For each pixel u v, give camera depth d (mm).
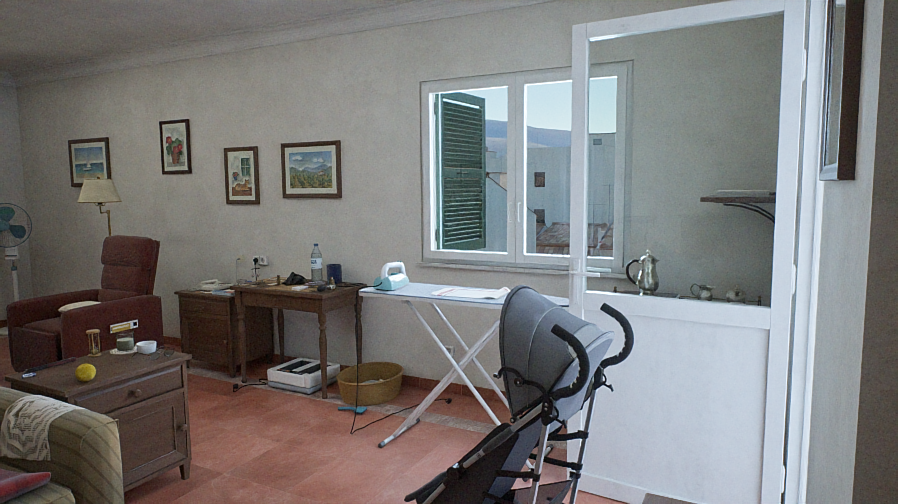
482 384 3998
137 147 5417
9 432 2183
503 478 1945
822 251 1387
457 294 3092
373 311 4360
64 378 2524
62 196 6033
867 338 814
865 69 893
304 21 4268
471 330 3998
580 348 1587
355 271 4401
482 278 3924
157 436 2769
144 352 2886
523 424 1719
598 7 3417
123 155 5520
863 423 825
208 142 4986
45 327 4238
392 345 4310
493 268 3842
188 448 2906
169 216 5302
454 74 3878
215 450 3237
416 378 4226
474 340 3995
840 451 970
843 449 940
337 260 4469
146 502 2701
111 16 4143
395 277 3267
